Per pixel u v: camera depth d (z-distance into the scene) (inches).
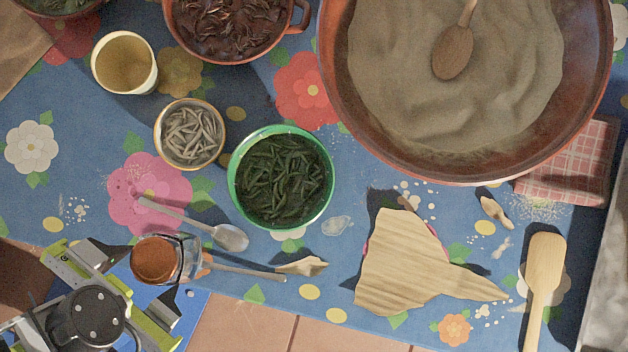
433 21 33.81
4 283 65.70
